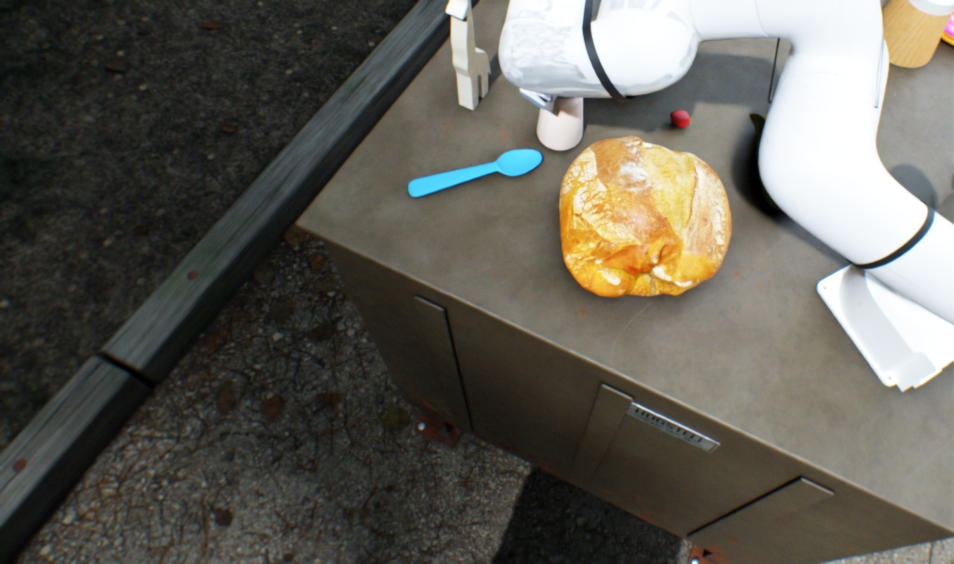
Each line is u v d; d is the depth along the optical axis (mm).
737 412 690
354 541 1376
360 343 1592
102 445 1387
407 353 1029
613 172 718
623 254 692
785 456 681
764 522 939
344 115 1807
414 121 826
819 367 730
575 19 555
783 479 779
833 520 824
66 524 1320
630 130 868
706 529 1121
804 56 507
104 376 1372
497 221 768
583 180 731
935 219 464
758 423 687
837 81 484
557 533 1439
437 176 780
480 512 1438
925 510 666
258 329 1575
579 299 732
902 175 894
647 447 902
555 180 810
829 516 818
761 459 756
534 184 802
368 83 1877
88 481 1363
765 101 930
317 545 1363
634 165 720
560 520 1453
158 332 1438
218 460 1418
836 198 457
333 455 1455
